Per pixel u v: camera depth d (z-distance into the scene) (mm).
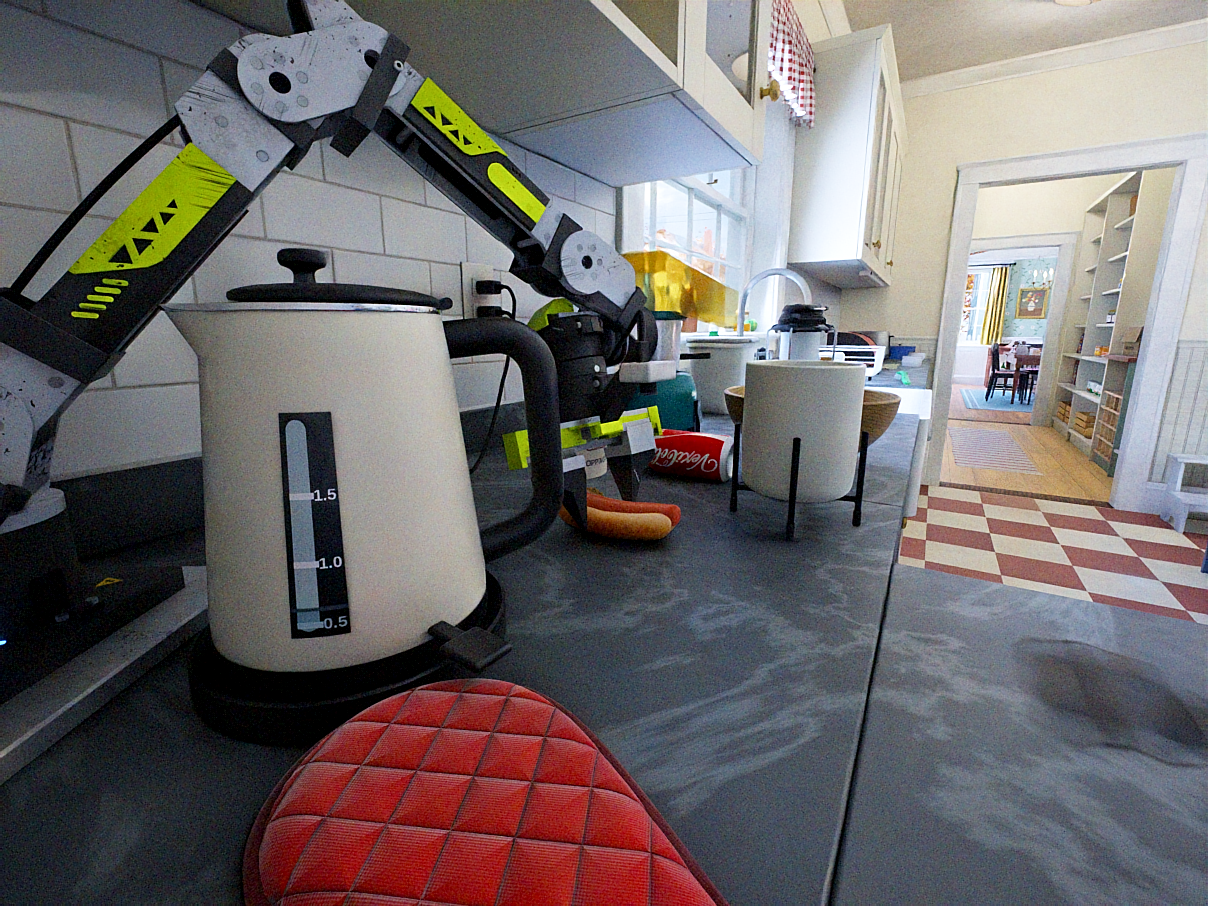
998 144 3392
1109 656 333
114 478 485
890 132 2834
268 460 254
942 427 3801
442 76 657
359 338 260
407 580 280
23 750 246
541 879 170
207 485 275
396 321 273
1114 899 191
